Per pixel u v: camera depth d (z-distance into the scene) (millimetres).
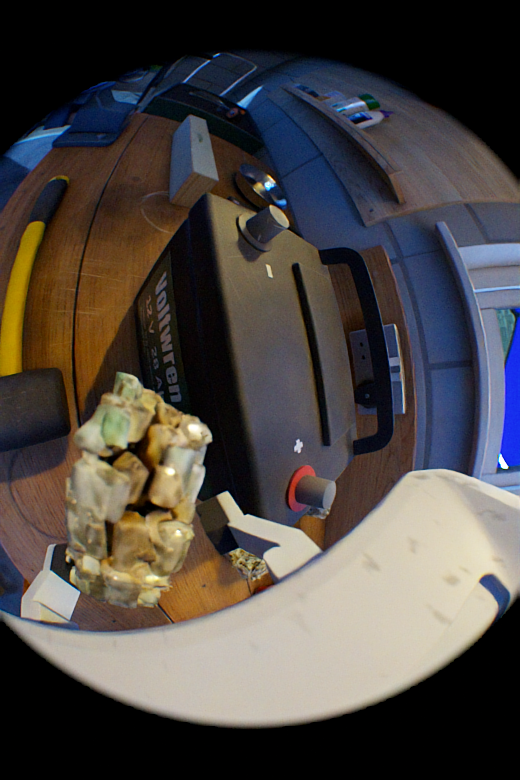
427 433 305
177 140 177
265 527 54
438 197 162
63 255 128
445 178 120
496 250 130
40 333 122
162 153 187
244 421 85
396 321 296
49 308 127
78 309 149
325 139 269
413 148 125
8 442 72
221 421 96
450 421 267
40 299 118
